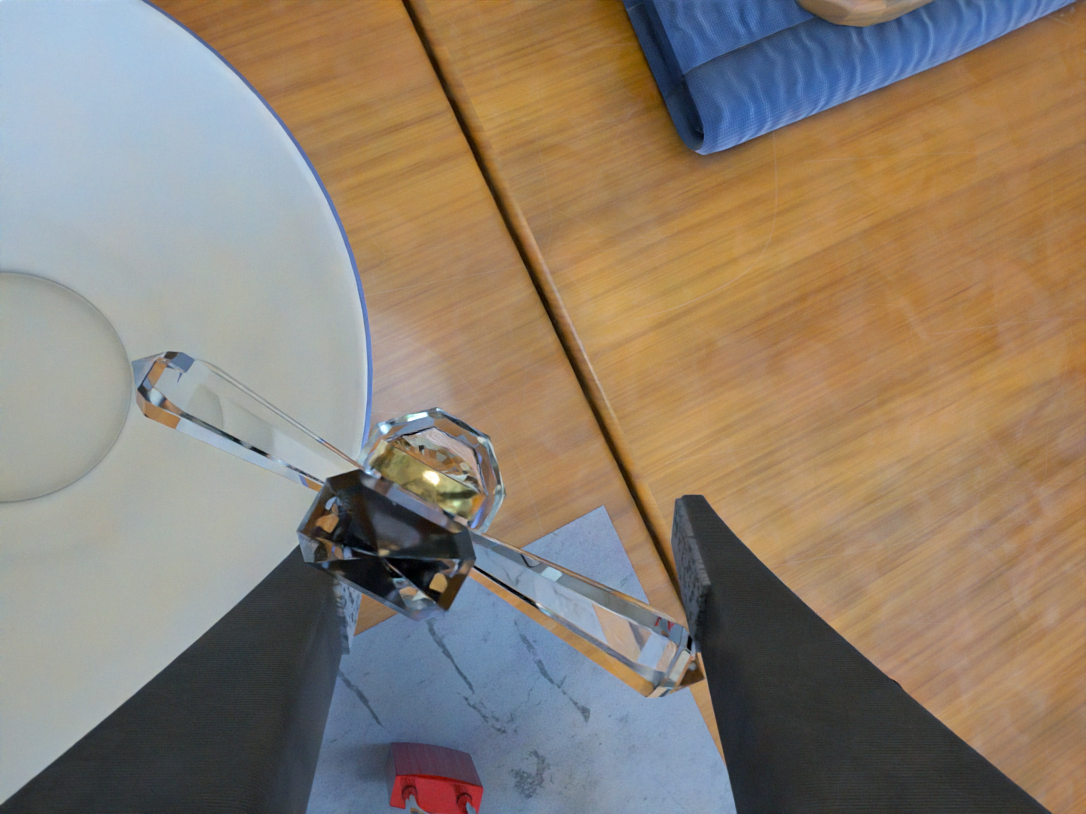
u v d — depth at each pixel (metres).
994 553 0.462
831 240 0.444
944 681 0.452
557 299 0.409
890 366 0.450
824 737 0.095
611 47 0.418
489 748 0.395
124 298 0.347
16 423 0.346
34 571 0.331
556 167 0.410
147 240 0.341
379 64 0.393
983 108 0.469
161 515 0.339
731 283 0.430
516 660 0.399
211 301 0.342
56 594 0.327
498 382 0.402
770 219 0.436
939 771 0.091
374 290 0.389
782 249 0.437
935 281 0.459
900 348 0.452
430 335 0.395
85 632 0.319
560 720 0.403
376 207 0.391
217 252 0.336
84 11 0.290
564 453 0.408
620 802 0.409
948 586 0.454
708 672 0.122
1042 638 0.468
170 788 0.088
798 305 0.438
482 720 0.394
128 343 0.349
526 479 0.403
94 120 0.322
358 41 0.391
